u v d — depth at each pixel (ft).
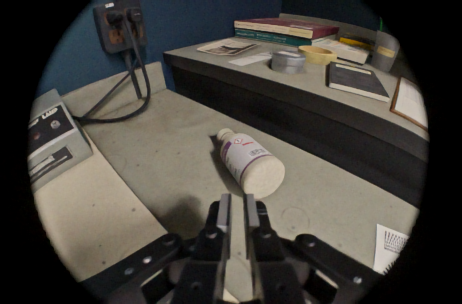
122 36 1.147
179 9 1.511
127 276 0.181
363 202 0.787
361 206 0.772
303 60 1.102
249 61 1.333
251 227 0.279
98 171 0.782
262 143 1.112
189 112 1.392
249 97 1.305
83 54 1.107
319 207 0.777
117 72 1.366
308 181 0.889
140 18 1.115
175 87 1.879
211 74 1.336
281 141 1.128
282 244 0.252
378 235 0.656
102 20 0.995
